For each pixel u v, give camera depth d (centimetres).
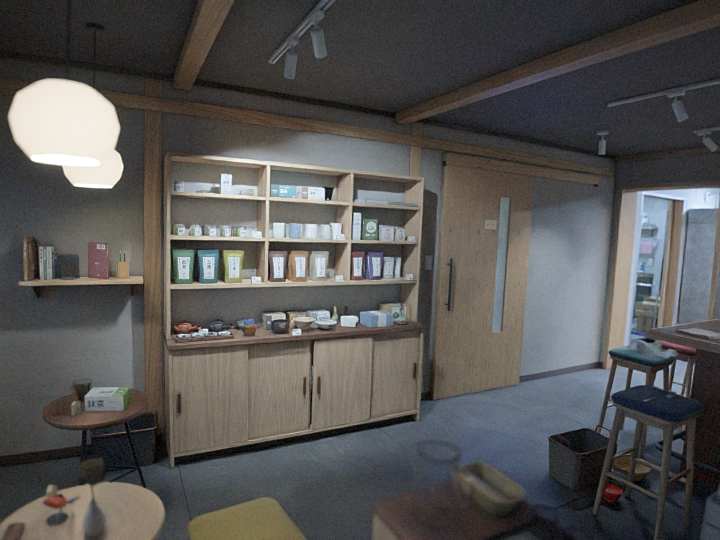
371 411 324.5
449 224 374.4
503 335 416.7
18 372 248.0
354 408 315.0
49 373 255.5
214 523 152.4
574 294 465.7
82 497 141.4
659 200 773.1
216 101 284.0
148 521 132.2
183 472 257.1
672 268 564.9
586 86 258.3
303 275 301.0
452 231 376.5
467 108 320.4
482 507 106.6
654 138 379.5
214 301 295.3
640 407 209.5
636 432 238.2
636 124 336.9
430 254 373.8
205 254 272.6
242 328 296.9
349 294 341.3
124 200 265.4
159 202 274.0
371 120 336.3
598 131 362.2
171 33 207.1
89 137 111.4
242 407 277.4
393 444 303.9
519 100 294.3
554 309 453.2
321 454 286.5
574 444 278.4
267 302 312.2
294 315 307.7
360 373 314.4
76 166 193.1
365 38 207.8
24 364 249.1
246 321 287.5
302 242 319.7
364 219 319.2
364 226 319.2
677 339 237.6
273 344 285.0
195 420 264.7
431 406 373.1
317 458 281.2
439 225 375.1
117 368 272.6
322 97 308.0
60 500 128.7
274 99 301.0
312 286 326.6
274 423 290.6
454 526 99.3
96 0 174.7
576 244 459.2
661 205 770.2
